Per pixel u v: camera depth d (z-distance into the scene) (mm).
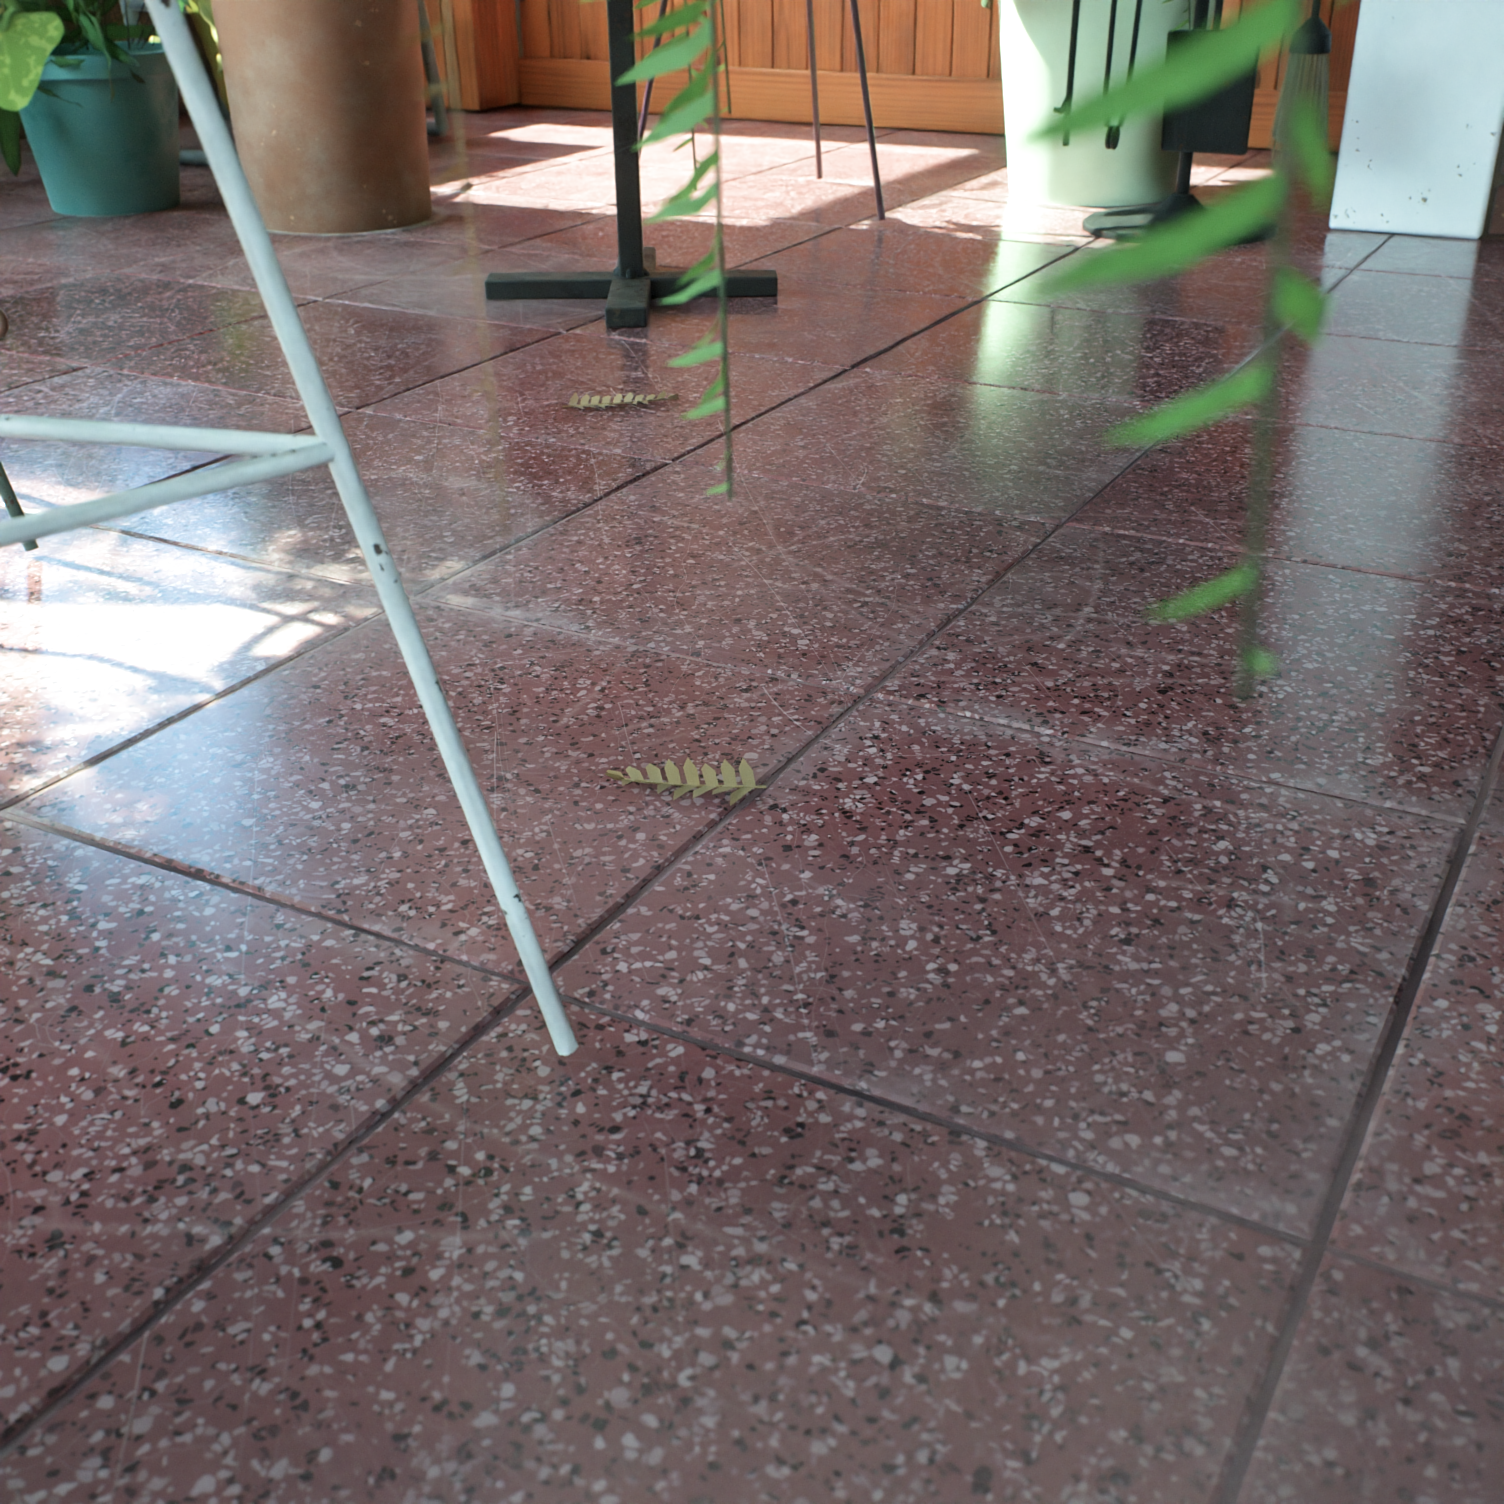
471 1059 633
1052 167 2211
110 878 750
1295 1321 518
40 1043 644
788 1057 632
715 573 1070
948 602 1024
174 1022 655
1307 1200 562
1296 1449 474
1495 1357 503
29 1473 472
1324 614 1002
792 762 846
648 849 767
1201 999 662
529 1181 573
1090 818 789
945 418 1370
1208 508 1171
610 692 916
